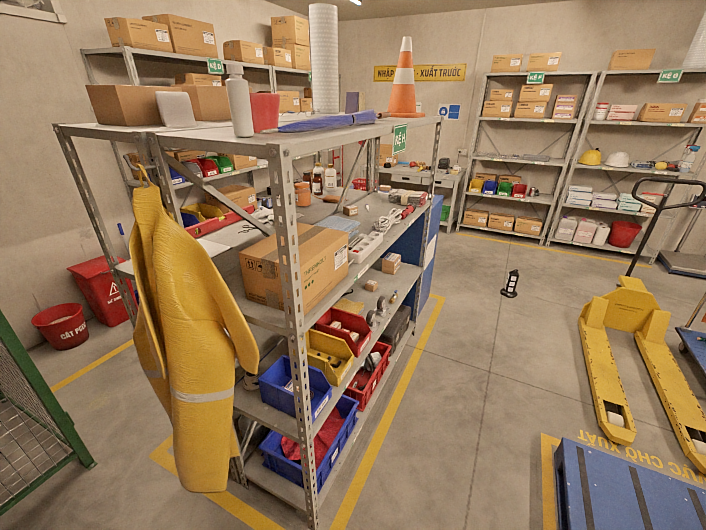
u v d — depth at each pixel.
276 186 0.702
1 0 2.029
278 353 1.514
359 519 1.453
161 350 1.090
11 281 2.226
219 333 1.020
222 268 1.220
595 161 3.641
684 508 1.387
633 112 3.396
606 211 4.113
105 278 2.458
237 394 1.305
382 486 1.576
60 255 2.440
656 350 2.341
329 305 1.043
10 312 2.257
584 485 1.459
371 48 4.521
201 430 1.098
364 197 2.108
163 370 0.987
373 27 4.401
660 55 3.355
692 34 3.205
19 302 2.288
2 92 2.000
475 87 4.173
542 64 3.449
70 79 2.271
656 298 3.112
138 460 1.674
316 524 1.400
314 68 1.762
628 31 3.383
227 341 1.035
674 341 2.561
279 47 3.576
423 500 1.525
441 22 4.046
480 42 3.948
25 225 2.226
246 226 1.613
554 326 2.706
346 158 5.389
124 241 2.755
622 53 3.157
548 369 2.274
